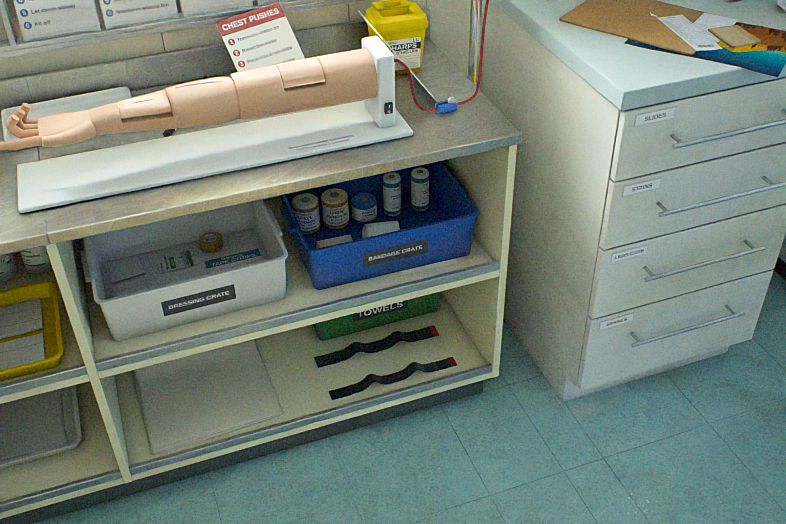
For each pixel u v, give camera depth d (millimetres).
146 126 1571
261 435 1993
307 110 1819
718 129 1745
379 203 2160
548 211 2031
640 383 2256
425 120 1776
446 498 1989
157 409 2069
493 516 1949
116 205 1558
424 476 2039
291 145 1684
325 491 2011
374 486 2019
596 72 1675
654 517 1938
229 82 1603
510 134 1726
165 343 1752
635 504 1968
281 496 2003
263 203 1961
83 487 1893
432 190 2160
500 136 1720
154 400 2092
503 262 1935
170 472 2015
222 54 1929
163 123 1575
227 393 2105
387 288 1873
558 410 2190
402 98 1852
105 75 1865
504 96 2114
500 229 1890
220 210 2038
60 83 1842
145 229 1994
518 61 2000
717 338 2170
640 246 1867
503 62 2076
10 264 1945
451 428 2151
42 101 1851
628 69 1672
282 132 1724
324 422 2041
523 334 2349
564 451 2088
